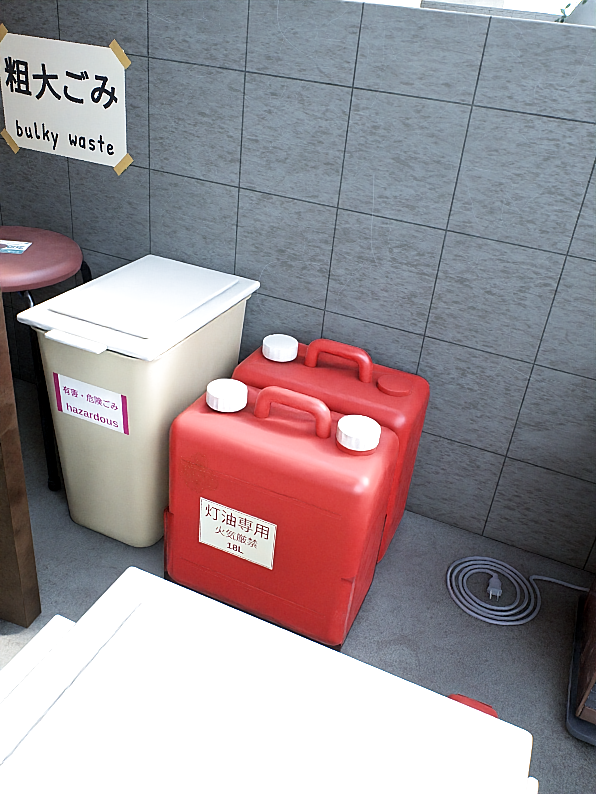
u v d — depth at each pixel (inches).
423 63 42.41
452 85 42.29
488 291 46.84
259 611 45.27
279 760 19.29
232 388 42.98
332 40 43.96
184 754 19.18
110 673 21.19
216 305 47.61
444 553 53.30
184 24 47.38
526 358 47.78
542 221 43.56
